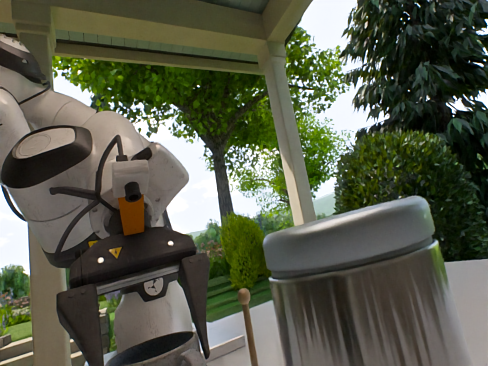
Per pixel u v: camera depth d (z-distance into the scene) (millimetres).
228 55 2502
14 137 476
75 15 1591
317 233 114
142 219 321
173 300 568
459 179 3587
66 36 1919
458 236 3589
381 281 105
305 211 1988
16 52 581
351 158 4086
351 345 105
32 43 1439
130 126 432
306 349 117
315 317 113
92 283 275
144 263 303
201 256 328
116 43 2076
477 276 575
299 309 119
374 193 3550
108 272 285
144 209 352
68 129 378
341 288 108
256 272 7087
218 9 2019
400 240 108
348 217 112
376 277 106
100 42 2031
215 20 1985
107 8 1644
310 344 115
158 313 538
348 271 108
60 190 338
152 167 337
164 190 365
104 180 338
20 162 336
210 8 1988
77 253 303
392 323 103
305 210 1990
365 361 103
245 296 259
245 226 7157
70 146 356
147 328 525
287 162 2080
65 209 373
